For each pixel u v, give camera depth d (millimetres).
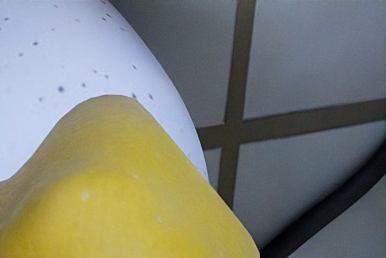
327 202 258
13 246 51
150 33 219
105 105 59
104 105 59
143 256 52
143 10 216
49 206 51
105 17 155
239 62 233
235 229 59
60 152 54
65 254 51
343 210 259
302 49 240
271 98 241
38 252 51
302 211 259
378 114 260
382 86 257
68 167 52
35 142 135
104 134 55
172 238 53
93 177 52
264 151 246
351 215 268
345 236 269
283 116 245
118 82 143
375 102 258
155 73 151
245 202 248
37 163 56
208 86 231
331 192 261
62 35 145
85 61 142
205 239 55
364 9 245
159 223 53
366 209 270
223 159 240
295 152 251
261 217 253
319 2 238
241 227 60
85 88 140
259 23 232
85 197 51
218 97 233
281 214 256
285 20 235
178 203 55
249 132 241
